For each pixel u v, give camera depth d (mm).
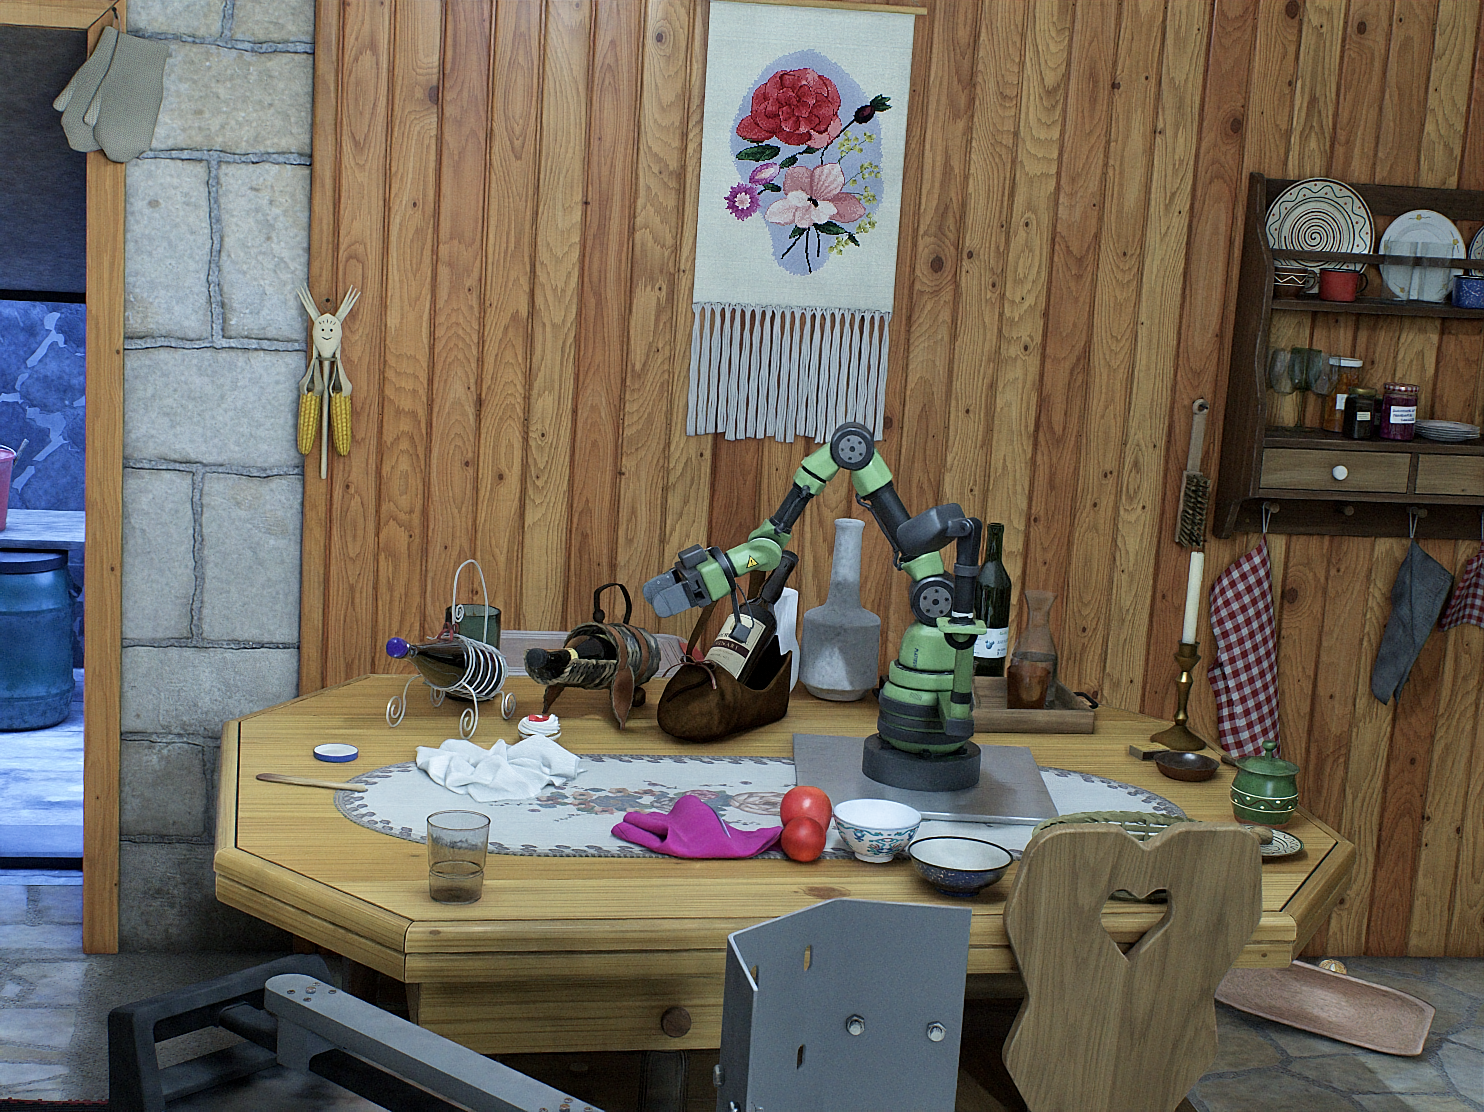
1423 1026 4560
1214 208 4714
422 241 4483
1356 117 4719
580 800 3361
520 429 4589
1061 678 4875
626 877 3055
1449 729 5036
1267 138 4700
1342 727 4996
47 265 6185
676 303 4592
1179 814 3476
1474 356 4866
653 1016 2969
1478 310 4687
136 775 4639
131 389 4482
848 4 4500
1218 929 2997
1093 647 4870
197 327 4477
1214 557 4870
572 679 3660
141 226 4422
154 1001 2290
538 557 4647
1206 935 2996
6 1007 4398
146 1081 2243
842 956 1898
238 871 3034
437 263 4498
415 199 4465
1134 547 4838
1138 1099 3063
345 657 4630
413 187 4459
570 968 2881
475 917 2877
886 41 4532
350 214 4452
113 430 4470
